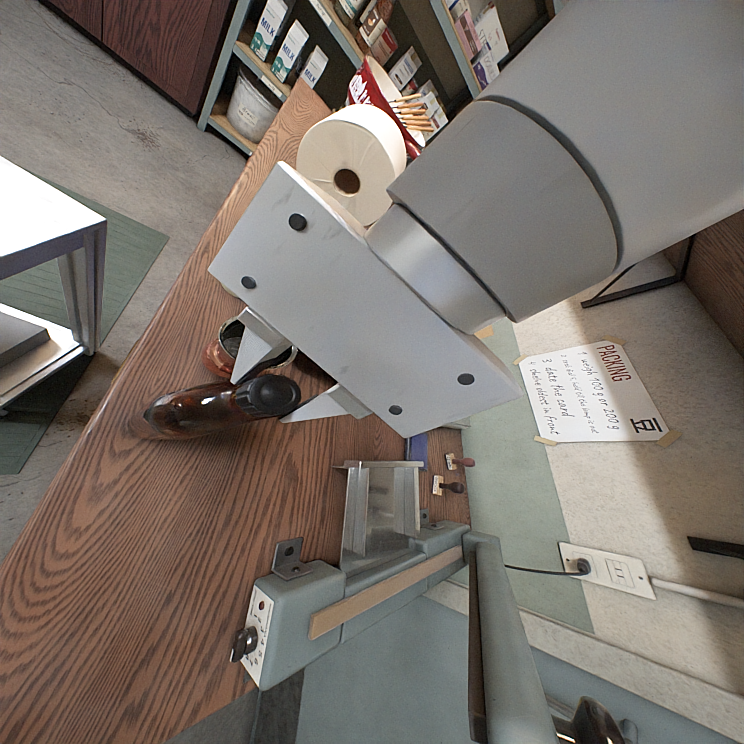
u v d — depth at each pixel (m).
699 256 0.445
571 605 0.471
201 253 0.347
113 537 0.217
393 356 0.098
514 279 0.064
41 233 0.308
